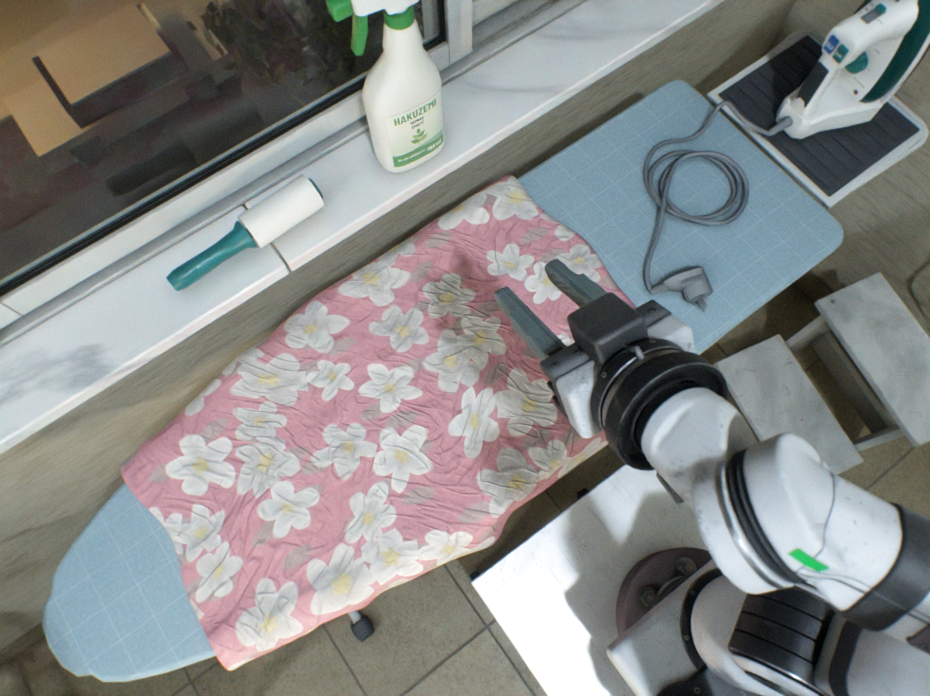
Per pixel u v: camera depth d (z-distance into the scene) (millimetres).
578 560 831
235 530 813
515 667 1574
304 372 880
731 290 919
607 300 367
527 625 805
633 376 327
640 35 982
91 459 1090
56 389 800
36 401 795
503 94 947
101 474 1153
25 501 1065
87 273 824
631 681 621
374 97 774
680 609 639
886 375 1354
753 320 1873
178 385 1075
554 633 802
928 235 1463
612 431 333
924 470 1723
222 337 1042
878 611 258
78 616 781
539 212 964
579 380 357
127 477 835
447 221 957
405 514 817
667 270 930
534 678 1563
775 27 1447
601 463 1738
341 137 916
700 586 644
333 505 822
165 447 841
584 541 839
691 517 848
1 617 1376
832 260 1746
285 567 797
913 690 415
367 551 803
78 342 821
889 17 824
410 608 1619
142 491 829
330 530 812
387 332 902
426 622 1608
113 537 812
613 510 852
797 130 988
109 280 848
